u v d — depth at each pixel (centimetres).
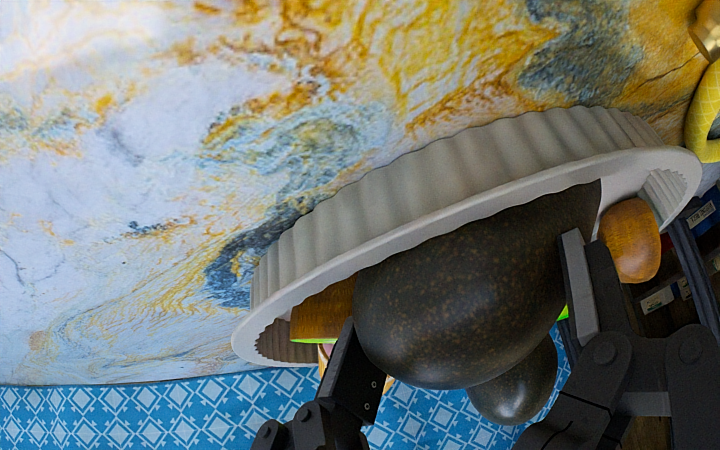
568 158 10.0
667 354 5.1
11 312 15.5
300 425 11.2
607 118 11.0
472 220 10.0
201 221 12.7
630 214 19.2
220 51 7.1
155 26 6.1
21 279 12.8
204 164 10.2
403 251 10.9
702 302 25.9
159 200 11.0
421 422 45.1
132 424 39.1
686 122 13.0
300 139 10.3
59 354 24.4
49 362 26.3
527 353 10.5
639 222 18.7
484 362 10.0
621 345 6.1
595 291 8.0
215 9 6.2
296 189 12.4
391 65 8.6
